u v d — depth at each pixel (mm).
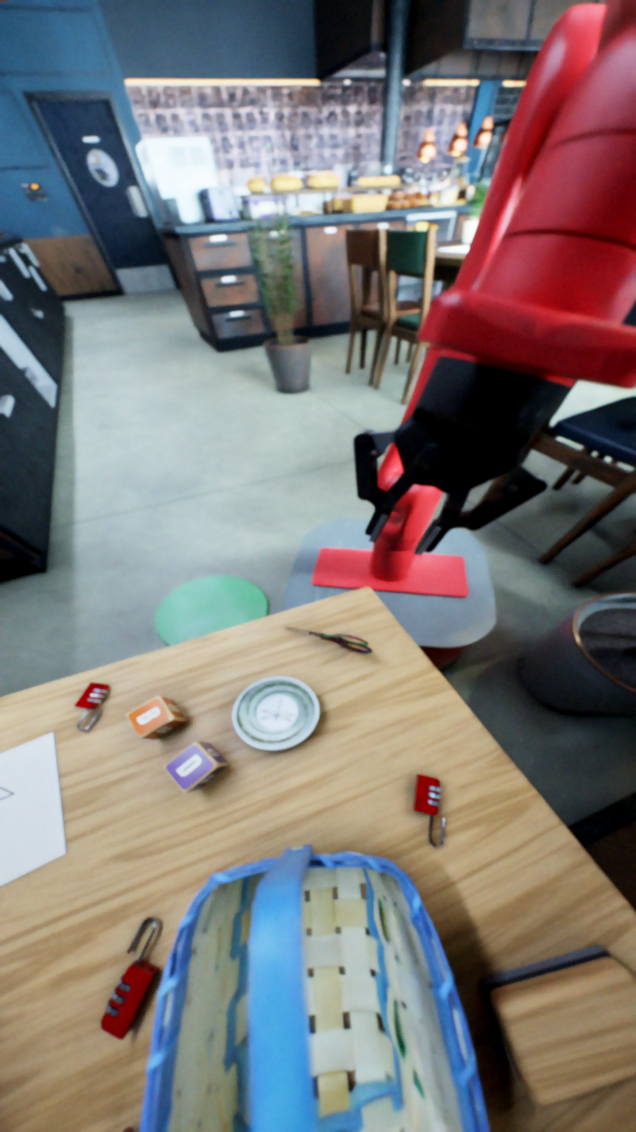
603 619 682
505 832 303
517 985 233
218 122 4588
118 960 262
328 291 2926
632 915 265
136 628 1050
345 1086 216
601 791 710
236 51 4191
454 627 683
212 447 1842
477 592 741
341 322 3172
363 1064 222
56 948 268
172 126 4495
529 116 256
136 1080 225
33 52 3785
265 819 318
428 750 352
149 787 341
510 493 224
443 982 183
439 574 770
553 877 282
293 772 344
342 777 339
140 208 5036
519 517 1322
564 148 118
